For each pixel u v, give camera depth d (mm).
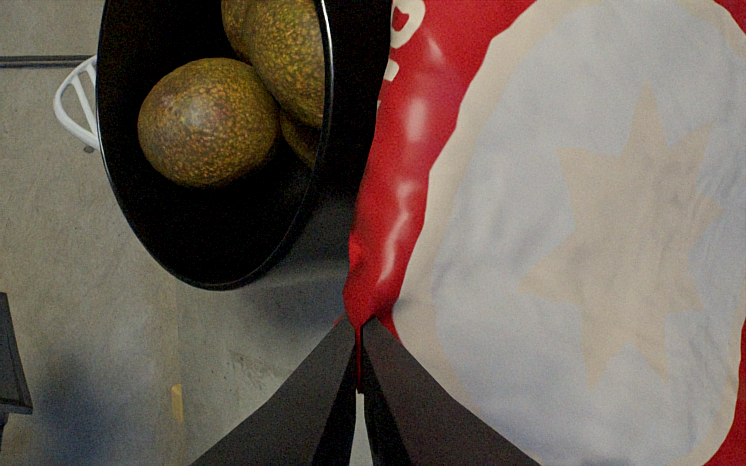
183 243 312
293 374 97
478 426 81
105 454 787
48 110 652
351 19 199
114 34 304
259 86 316
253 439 79
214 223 343
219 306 631
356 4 202
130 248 769
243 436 79
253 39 245
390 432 87
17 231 650
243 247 336
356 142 210
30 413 361
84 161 699
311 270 253
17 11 599
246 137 304
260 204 378
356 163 214
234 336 621
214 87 295
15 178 637
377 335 111
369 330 114
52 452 724
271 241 354
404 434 80
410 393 91
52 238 685
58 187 680
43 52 632
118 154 317
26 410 359
